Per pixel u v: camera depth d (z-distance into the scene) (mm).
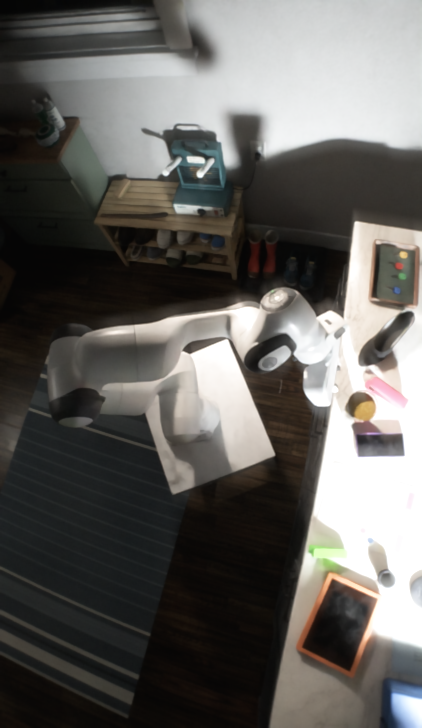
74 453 2111
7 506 2068
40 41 1401
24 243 2612
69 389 647
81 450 2111
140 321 2312
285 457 1943
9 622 1858
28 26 1383
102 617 1807
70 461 2100
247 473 1946
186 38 1198
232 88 1377
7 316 2490
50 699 1715
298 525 1594
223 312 781
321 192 1842
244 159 1749
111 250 2390
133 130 1703
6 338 2435
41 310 2457
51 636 1807
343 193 1806
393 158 1511
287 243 2298
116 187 2044
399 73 1163
